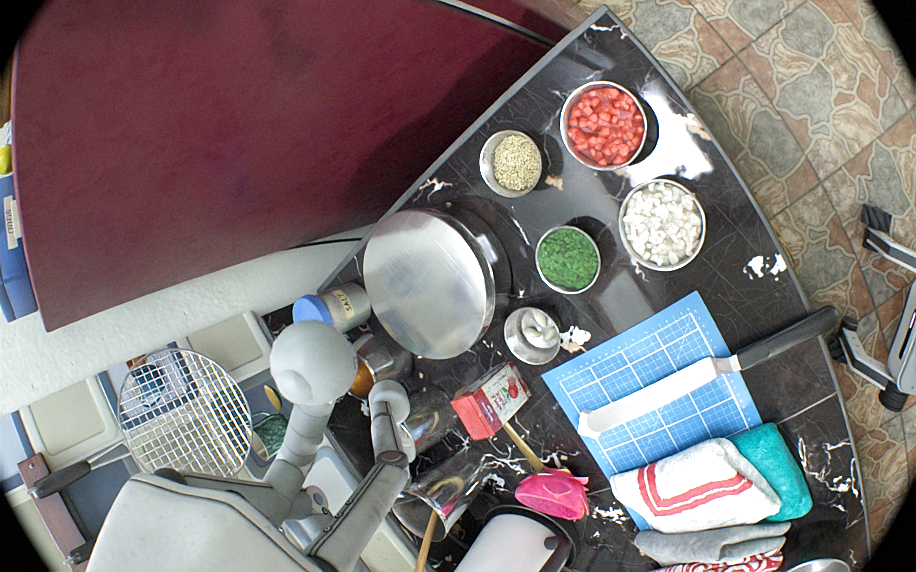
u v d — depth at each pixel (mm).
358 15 358
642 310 497
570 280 503
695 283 452
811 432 394
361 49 410
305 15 318
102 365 494
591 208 500
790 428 412
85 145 261
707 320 451
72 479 354
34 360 409
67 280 375
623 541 595
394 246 588
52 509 320
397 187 843
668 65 1016
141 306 581
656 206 418
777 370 413
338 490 653
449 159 588
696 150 412
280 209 625
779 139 900
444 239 540
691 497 446
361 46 405
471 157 569
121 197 352
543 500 564
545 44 635
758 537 408
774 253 390
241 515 97
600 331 535
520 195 507
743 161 979
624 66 427
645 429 529
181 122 333
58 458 374
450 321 570
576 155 449
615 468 569
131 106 270
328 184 654
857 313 861
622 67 429
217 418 584
